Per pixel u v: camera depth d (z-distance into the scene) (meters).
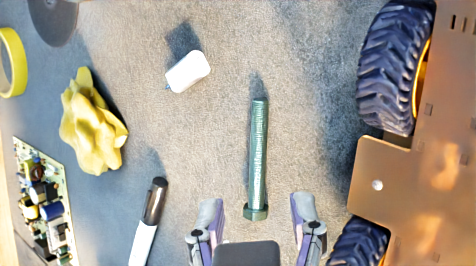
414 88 0.210
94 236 0.558
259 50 0.330
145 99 0.424
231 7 0.335
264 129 0.334
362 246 0.249
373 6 0.268
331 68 0.297
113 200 0.506
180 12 0.369
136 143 0.450
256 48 0.331
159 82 0.406
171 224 0.448
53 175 0.583
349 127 0.300
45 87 0.544
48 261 0.623
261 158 0.340
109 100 0.462
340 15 0.283
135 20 0.406
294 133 0.329
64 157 0.555
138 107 0.434
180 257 0.453
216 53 0.356
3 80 0.611
